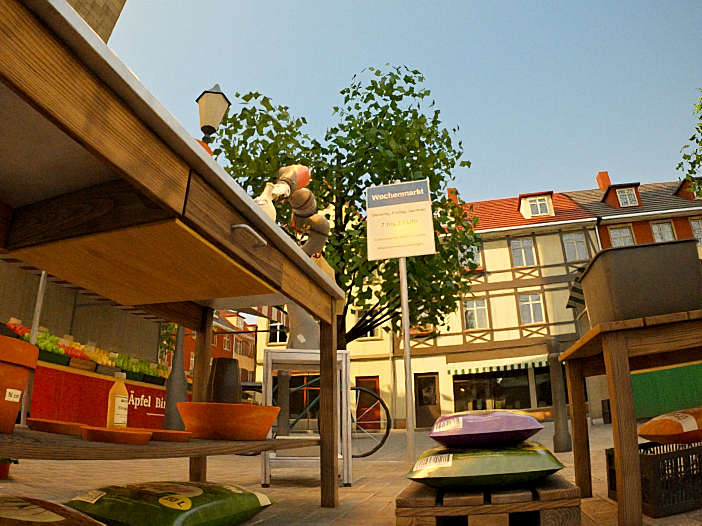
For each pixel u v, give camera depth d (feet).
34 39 1.629
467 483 3.258
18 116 2.274
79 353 14.204
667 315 3.189
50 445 1.740
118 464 8.133
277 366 8.686
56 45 1.769
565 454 9.425
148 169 2.494
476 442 3.529
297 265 4.825
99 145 2.089
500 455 3.296
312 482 7.378
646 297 3.367
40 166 2.809
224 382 4.836
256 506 4.086
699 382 17.117
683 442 3.259
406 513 3.158
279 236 4.127
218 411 4.341
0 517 1.750
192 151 2.805
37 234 3.126
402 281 12.747
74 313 22.605
